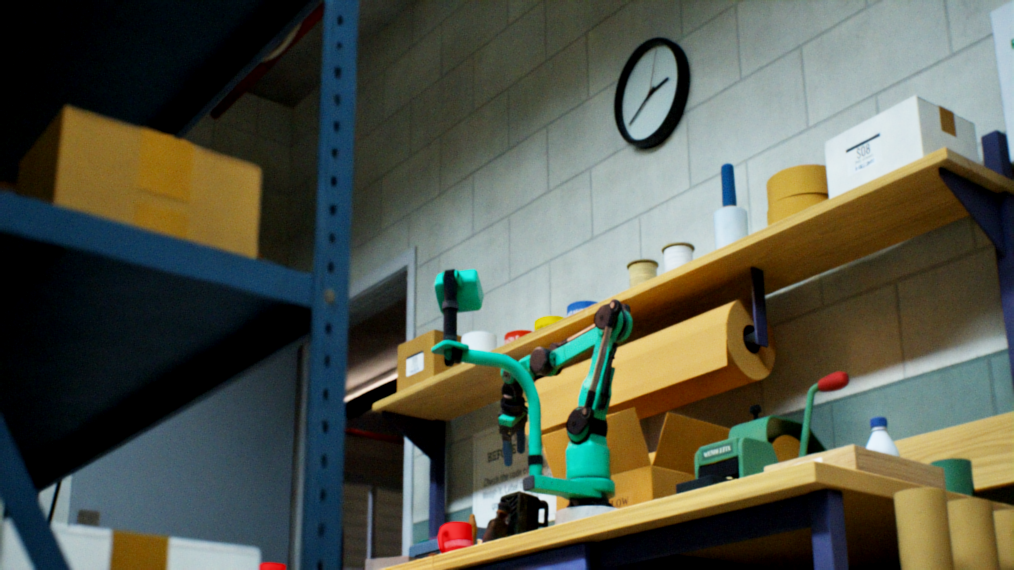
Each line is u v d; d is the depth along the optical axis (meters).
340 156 1.155
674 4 3.560
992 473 2.450
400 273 4.564
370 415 10.192
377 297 4.755
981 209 2.471
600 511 2.488
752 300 2.860
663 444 2.715
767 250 2.794
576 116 3.849
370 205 4.836
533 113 4.041
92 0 1.333
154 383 1.405
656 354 2.992
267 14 1.357
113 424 1.564
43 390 1.429
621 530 2.267
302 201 5.340
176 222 1.091
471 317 4.130
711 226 3.282
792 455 2.567
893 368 2.741
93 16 1.360
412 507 4.215
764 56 3.231
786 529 2.008
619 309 2.552
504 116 4.177
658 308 3.132
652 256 3.451
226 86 1.431
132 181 1.074
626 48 3.705
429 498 4.025
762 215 3.139
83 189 1.045
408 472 4.254
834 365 2.874
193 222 1.101
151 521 4.581
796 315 2.992
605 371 2.589
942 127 2.521
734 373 2.836
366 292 4.742
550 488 2.459
